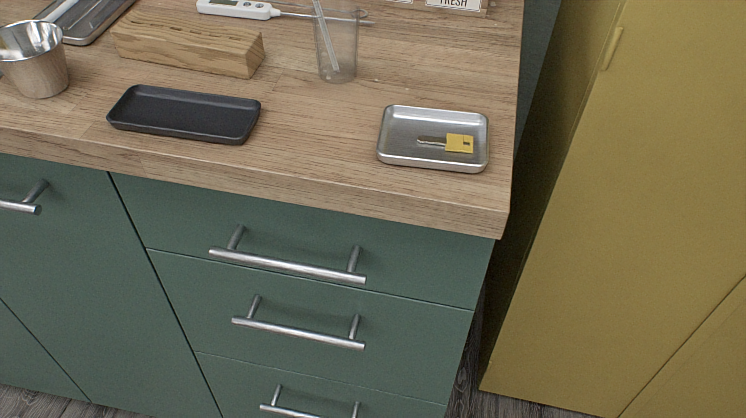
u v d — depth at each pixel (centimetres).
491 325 121.2
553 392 119.5
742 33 56.9
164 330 82.5
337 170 49.0
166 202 58.9
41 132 51.6
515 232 108.2
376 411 87.9
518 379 118.7
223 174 50.3
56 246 70.8
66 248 70.6
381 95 56.5
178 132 50.5
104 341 90.3
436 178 48.6
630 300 91.4
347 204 49.7
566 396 119.5
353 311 67.1
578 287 91.8
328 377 82.5
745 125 64.2
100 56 60.1
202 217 59.5
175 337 83.5
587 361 107.7
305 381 85.3
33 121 52.6
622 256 84.2
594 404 119.4
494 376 120.0
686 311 90.4
